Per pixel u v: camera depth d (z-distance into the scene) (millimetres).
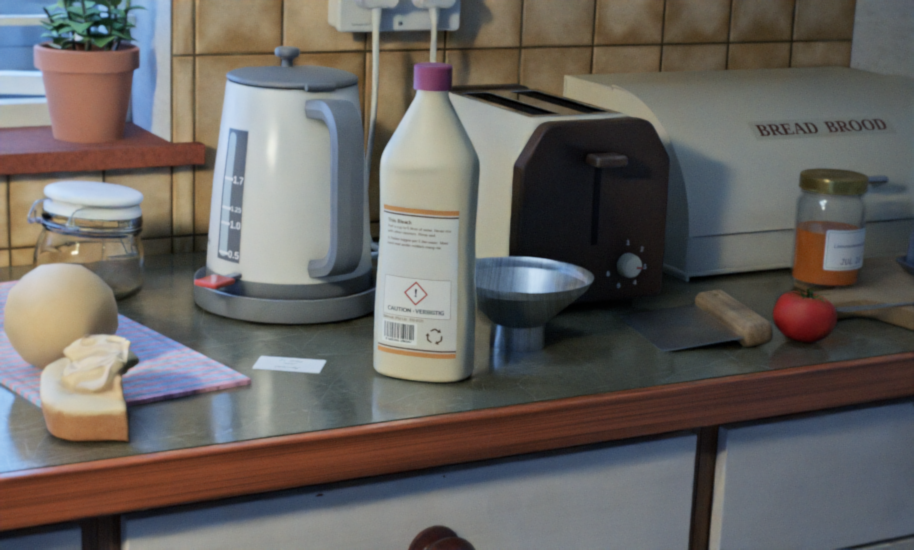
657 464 1545
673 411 1500
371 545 1422
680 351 1601
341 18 1883
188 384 1435
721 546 1604
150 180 1860
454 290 1457
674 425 1505
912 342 1662
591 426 1462
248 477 1319
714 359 1581
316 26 1908
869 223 1963
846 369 1585
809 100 1992
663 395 1491
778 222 1895
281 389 1445
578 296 1562
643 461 1536
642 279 1746
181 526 1336
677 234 1866
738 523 1607
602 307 1741
